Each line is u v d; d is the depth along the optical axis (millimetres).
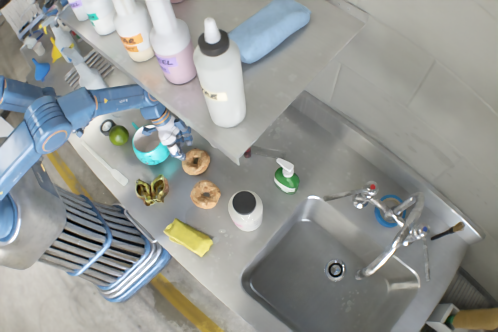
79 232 1084
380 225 975
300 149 1080
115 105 700
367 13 612
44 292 1753
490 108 534
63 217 907
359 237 1028
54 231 871
